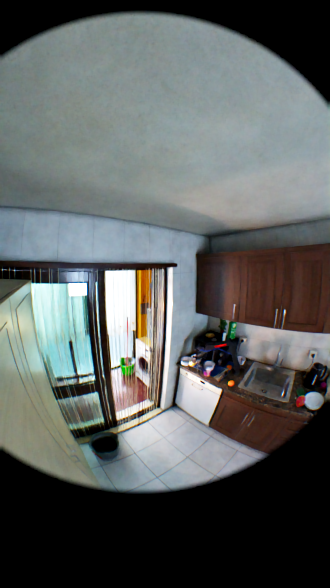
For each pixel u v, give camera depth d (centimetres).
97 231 104.6
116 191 68.4
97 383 100.0
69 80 14.0
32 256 78.8
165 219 115.6
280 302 82.8
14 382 17.7
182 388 129.0
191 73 13.4
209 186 59.8
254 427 43.8
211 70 11.6
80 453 39.2
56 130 27.3
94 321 107.0
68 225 93.1
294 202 55.8
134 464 44.1
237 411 66.6
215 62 9.5
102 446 65.3
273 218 89.8
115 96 20.2
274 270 91.5
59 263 84.2
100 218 106.3
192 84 16.0
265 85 9.8
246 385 88.0
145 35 6.2
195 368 124.5
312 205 51.1
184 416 111.9
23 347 33.5
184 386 127.4
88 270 107.2
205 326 173.1
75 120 25.5
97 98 20.2
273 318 85.4
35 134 26.3
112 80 16.0
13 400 13.0
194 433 80.3
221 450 44.4
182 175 53.4
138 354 208.9
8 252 69.8
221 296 134.9
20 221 74.8
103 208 90.7
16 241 73.1
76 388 88.6
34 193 60.4
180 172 51.3
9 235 70.5
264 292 97.3
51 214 86.8
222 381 94.4
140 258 123.3
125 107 23.5
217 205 81.0
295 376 56.7
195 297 161.5
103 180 57.5
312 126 11.4
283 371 72.2
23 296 47.2
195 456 46.4
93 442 63.4
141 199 78.4
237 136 28.0
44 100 17.0
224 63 9.1
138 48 9.0
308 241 80.4
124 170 51.0
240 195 63.8
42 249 82.7
